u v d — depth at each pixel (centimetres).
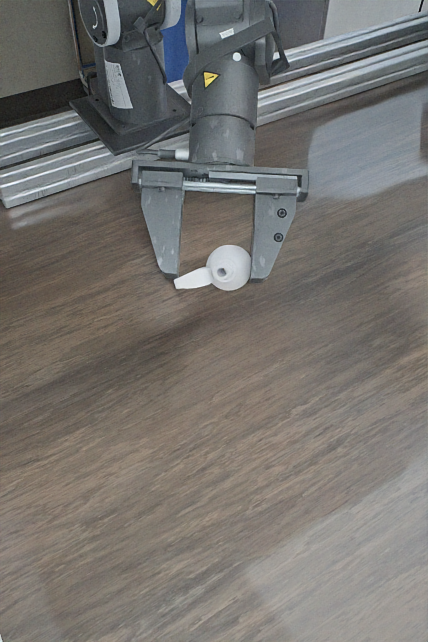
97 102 73.5
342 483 45.6
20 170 65.8
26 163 66.6
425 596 40.4
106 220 65.2
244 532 42.9
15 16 189.4
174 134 70.2
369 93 84.4
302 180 49.9
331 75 81.6
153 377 51.6
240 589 40.4
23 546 42.0
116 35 61.9
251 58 51.6
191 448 47.2
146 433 48.0
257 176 50.1
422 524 43.6
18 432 47.8
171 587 40.4
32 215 65.4
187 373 52.0
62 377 51.4
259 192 49.3
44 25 195.9
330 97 81.7
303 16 196.1
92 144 69.3
